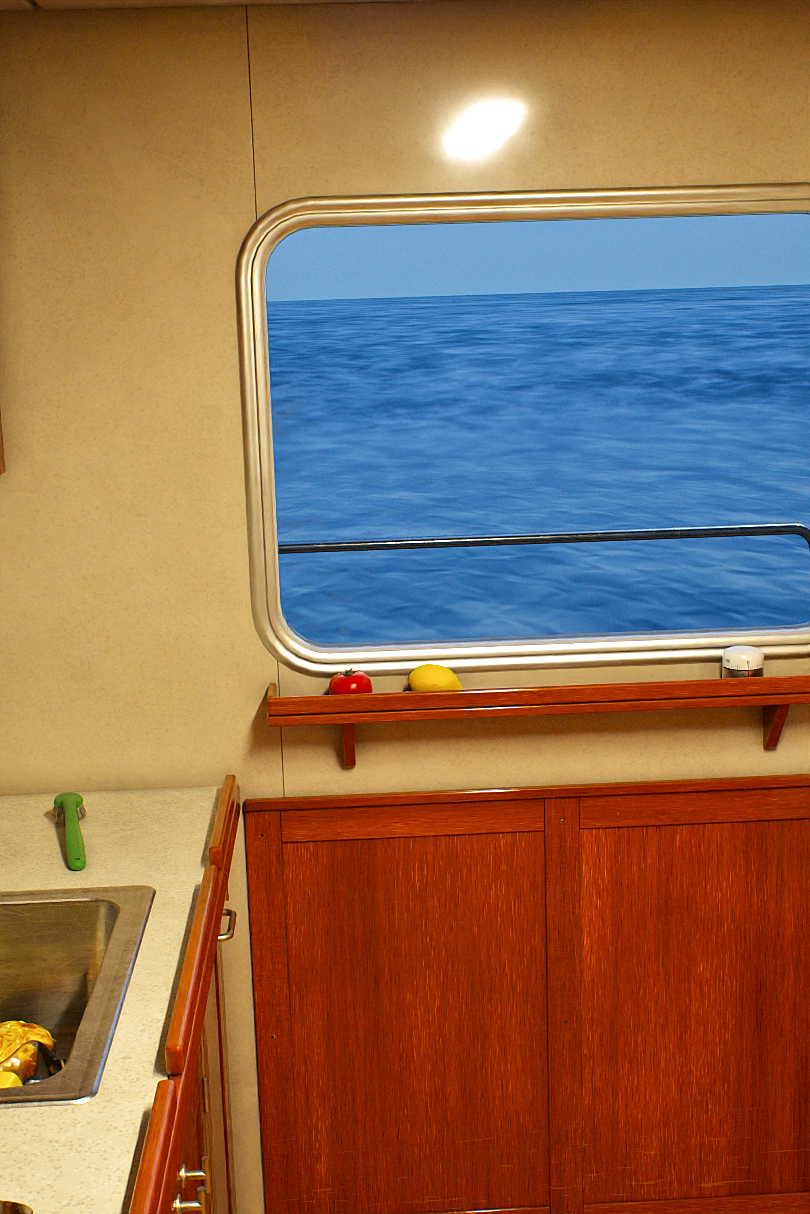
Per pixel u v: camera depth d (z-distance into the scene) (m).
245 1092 2.540
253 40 2.233
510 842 2.474
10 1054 1.846
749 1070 2.570
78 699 2.403
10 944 1.985
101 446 2.331
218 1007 2.414
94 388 2.315
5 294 2.283
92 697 2.403
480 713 2.329
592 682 2.437
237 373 2.321
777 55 2.272
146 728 2.417
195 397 2.324
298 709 2.315
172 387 2.320
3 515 2.344
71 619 2.379
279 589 2.401
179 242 2.281
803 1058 2.570
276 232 2.278
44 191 2.258
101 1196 1.323
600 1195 2.600
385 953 2.500
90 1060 1.556
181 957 1.801
